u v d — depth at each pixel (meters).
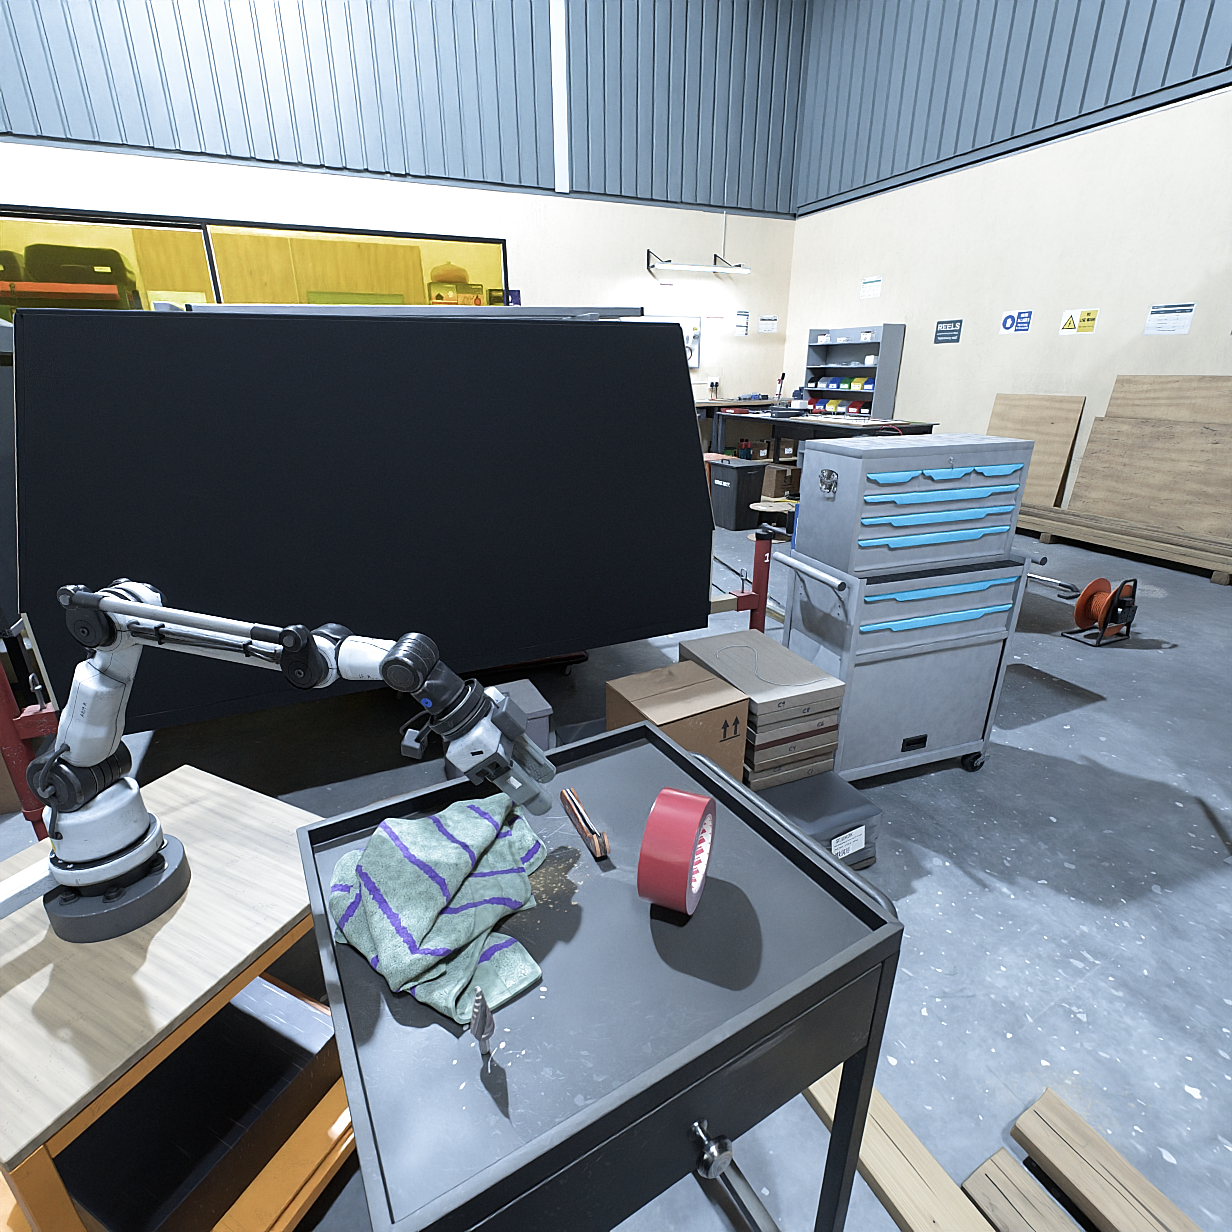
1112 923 1.610
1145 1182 1.037
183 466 1.493
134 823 0.854
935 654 1.976
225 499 1.549
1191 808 2.024
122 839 0.840
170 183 5.579
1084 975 1.474
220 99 5.561
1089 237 5.153
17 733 1.635
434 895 0.624
